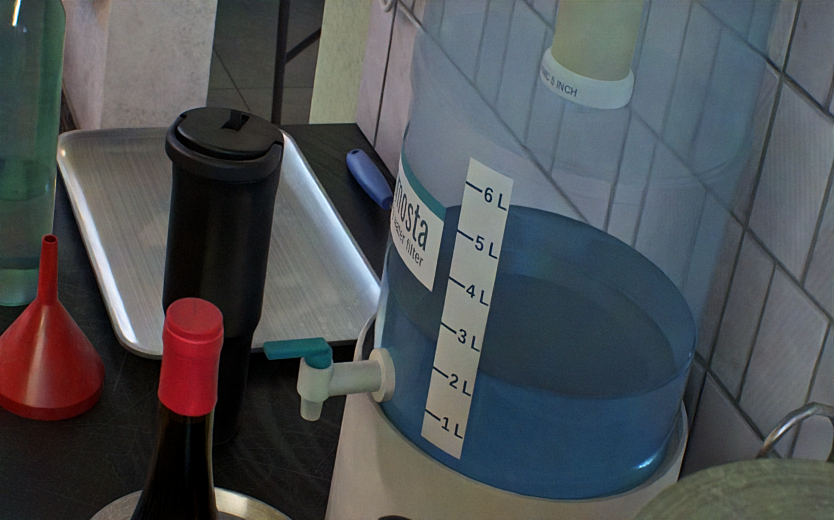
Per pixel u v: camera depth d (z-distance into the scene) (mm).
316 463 1146
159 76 2856
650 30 1103
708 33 1035
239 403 1136
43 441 1100
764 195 986
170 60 2850
